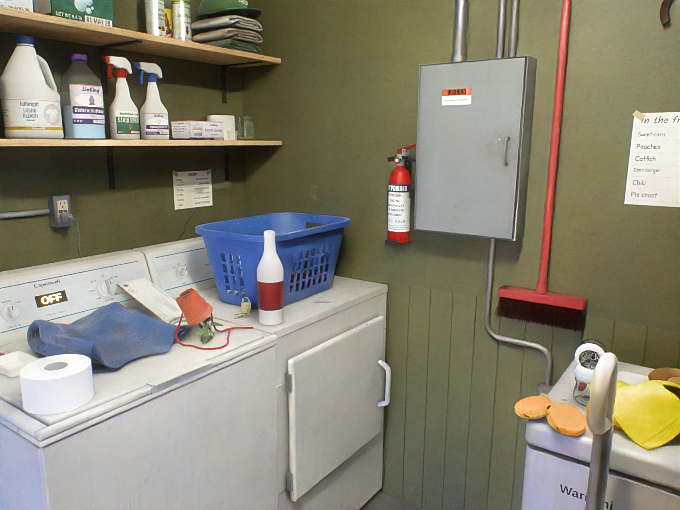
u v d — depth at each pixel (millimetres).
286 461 1742
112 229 1994
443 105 1793
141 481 1249
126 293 1803
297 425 1716
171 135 2152
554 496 1226
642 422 1156
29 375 1107
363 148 2110
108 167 1945
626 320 1667
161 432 1278
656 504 1103
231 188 2447
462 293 1968
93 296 1714
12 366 1323
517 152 1672
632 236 1620
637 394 1176
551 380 1832
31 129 1532
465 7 1741
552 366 1809
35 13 1456
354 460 2098
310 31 2164
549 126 1704
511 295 1797
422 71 1816
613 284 1671
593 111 1625
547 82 1686
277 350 1637
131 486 1228
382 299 2122
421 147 1863
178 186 2208
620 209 1626
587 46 1607
